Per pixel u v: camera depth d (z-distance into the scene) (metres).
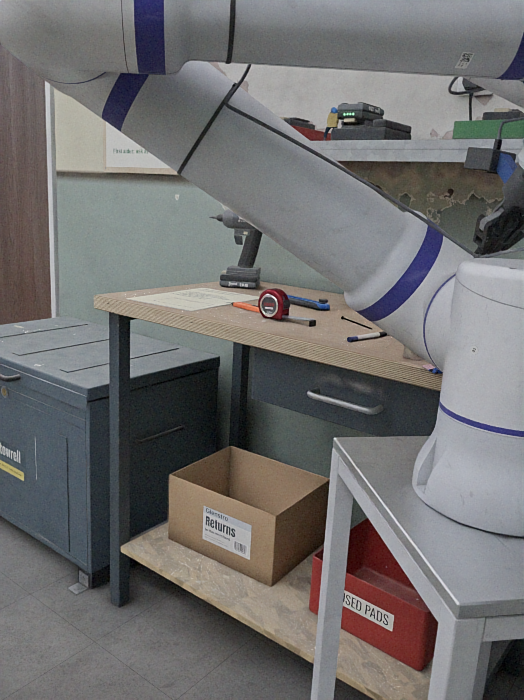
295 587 1.597
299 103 1.811
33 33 0.567
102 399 1.719
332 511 0.929
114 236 2.410
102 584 1.887
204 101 0.721
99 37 0.577
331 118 1.597
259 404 2.088
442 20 0.609
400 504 0.733
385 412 1.143
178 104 0.716
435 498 0.718
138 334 2.414
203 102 0.720
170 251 2.234
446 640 0.576
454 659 0.570
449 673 0.573
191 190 2.125
